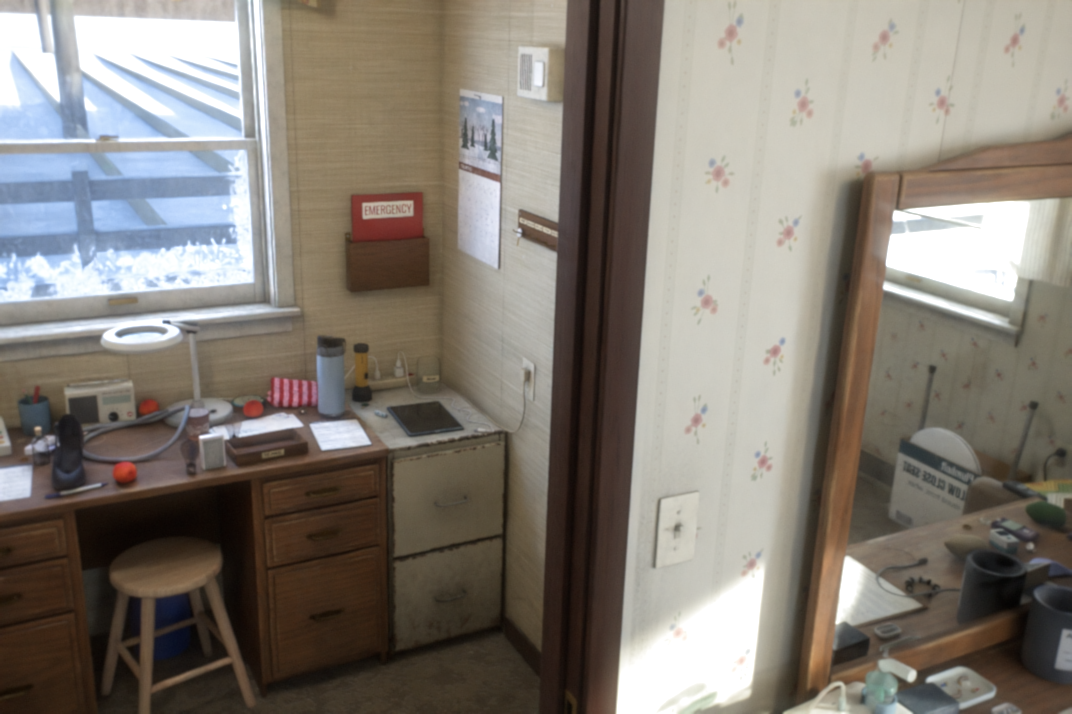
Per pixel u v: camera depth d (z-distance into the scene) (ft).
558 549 4.869
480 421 10.360
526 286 9.494
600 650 4.869
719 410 4.844
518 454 10.088
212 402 10.199
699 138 4.332
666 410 4.689
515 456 10.157
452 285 11.084
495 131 9.652
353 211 10.514
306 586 9.489
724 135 4.388
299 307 10.657
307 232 10.464
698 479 4.911
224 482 8.821
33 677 8.534
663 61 4.138
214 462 8.932
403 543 9.929
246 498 9.293
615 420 4.503
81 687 8.775
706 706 5.419
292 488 9.130
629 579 4.890
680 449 4.800
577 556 4.782
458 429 10.094
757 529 5.207
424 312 11.353
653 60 4.058
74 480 8.372
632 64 4.019
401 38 10.336
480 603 10.589
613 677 4.962
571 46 4.284
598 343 4.397
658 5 3.996
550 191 8.864
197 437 9.476
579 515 4.715
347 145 10.395
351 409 10.377
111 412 9.719
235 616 10.620
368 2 10.079
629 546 4.828
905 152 4.919
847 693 5.339
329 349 9.854
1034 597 6.118
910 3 4.659
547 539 5.045
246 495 9.276
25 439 9.347
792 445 5.148
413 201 10.791
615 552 4.731
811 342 4.998
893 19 4.640
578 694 4.953
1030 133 5.292
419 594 10.194
